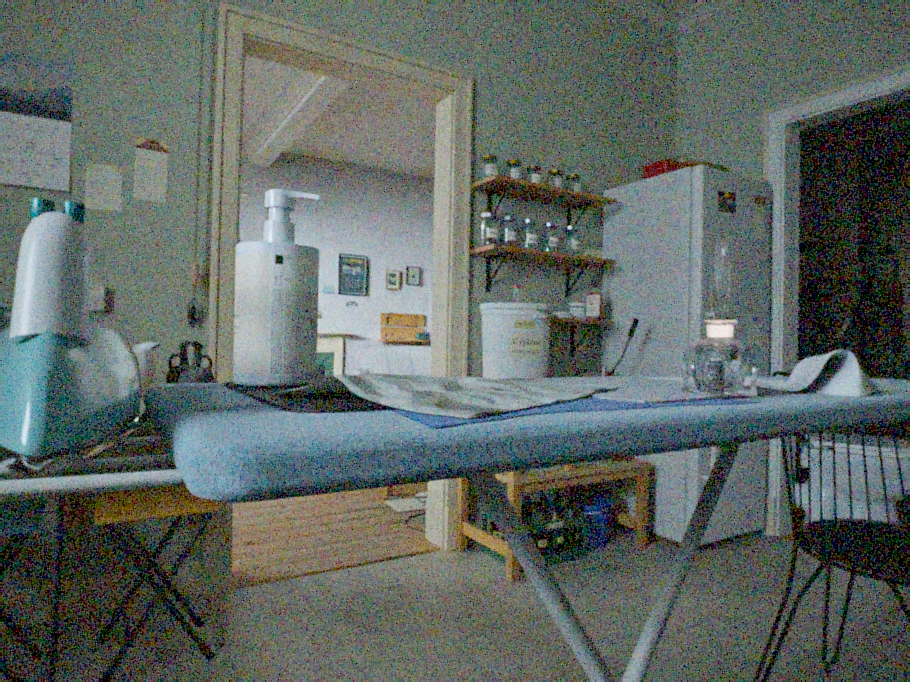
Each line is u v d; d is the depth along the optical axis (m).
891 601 2.121
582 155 3.049
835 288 4.413
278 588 2.155
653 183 2.814
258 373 0.517
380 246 6.601
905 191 5.682
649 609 2.044
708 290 2.610
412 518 3.061
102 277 1.931
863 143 5.376
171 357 1.731
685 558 0.750
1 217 1.787
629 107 3.232
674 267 2.701
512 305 2.380
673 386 0.655
